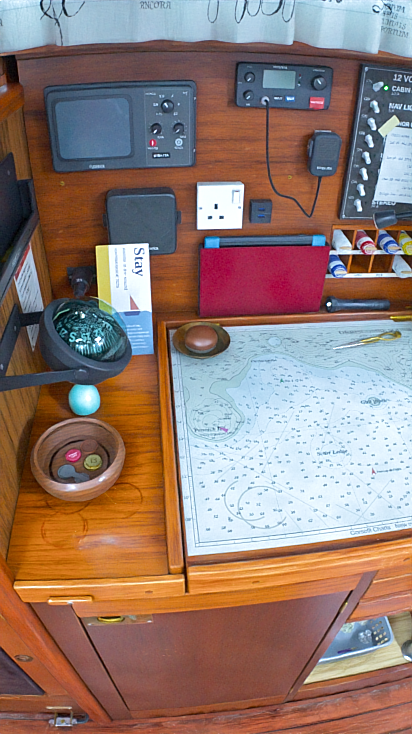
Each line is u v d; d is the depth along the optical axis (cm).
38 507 64.6
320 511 65.1
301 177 88.1
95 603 59.3
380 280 104.7
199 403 81.9
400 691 118.1
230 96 77.6
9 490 62.7
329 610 72.0
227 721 113.6
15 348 70.4
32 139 78.1
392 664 114.8
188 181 86.5
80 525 62.7
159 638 71.7
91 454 69.1
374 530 62.5
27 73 71.0
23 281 76.0
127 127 75.6
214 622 69.3
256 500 66.6
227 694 101.9
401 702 115.4
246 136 82.3
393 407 81.6
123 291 90.0
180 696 99.0
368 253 96.6
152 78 74.3
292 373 88.4
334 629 78.8
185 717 114.3
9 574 54.1
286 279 98.4
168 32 52.2
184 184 86.7
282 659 87.0
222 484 68.7
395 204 91.8
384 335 98.6
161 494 67.2
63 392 83.3
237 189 85.6
